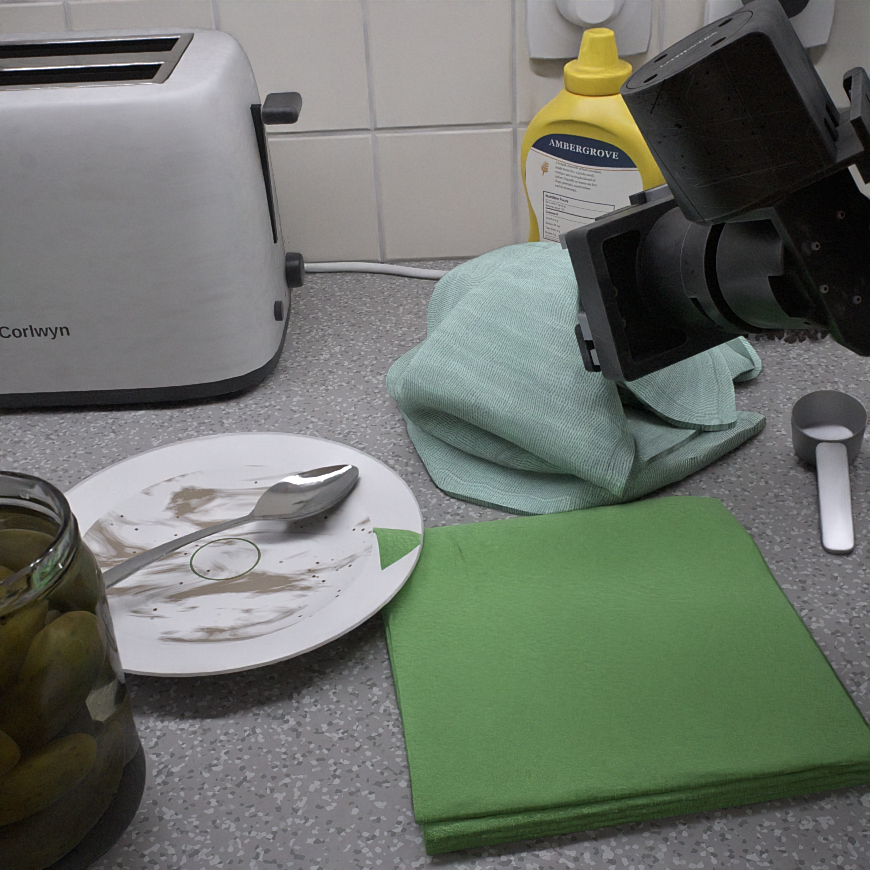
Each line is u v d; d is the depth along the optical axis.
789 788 0.498
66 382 0.771
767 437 0.725
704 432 0.713
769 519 0.658
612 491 0.647
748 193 0.483
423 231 0.943
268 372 0.800
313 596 0.610
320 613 0.587
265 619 0.598
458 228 0.942
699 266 0.535
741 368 0.763
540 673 0.554
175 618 0.602
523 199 0.930
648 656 0.560
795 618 0.580
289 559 0.637
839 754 0.501
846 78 0.509
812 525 0.652
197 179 0.714
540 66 0.879
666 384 0.704
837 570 0.620
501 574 0.612
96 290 0.740
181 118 0.699
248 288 0.761
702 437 0.706
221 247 0.738
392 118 0.899
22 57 0.796
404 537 0.624
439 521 0.670
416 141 0.908
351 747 0.534
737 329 0.545
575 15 0.818
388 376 0.774
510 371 0.668
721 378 0.742
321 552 0.641
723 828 0.489
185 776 0.525
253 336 0.777
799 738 0.512
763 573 0.608
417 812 0.486
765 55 0.459
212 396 0.795
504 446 0.698
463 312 0.691
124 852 0.493
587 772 0.502
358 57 0.877
